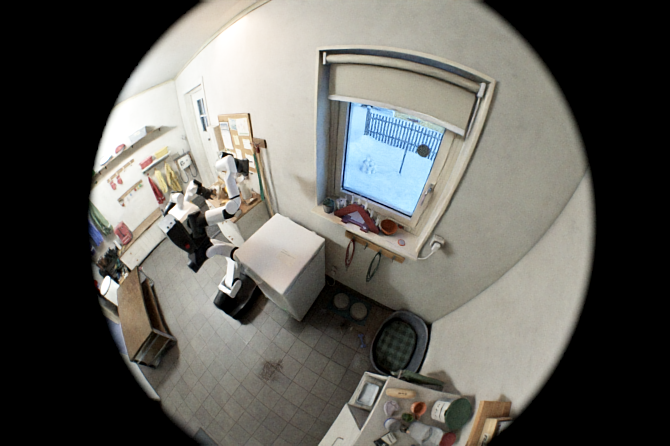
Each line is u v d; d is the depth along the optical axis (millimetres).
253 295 1564
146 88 769
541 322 284
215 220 801
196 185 1063
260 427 697
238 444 475
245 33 544
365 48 459
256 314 1529
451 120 529
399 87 555
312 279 1365
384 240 1046
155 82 814
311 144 925
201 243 942
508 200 518
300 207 1360
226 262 1908
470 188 613
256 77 764
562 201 306
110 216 882
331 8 364
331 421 862
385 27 369
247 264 1056
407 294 1344
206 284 1632
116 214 1005
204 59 775
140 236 1408
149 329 701
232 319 1427
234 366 1083
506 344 431
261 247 1169
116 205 981
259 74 742
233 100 975
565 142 196
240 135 1177
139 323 671
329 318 1614
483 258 754
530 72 173
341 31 441
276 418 809
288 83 722
